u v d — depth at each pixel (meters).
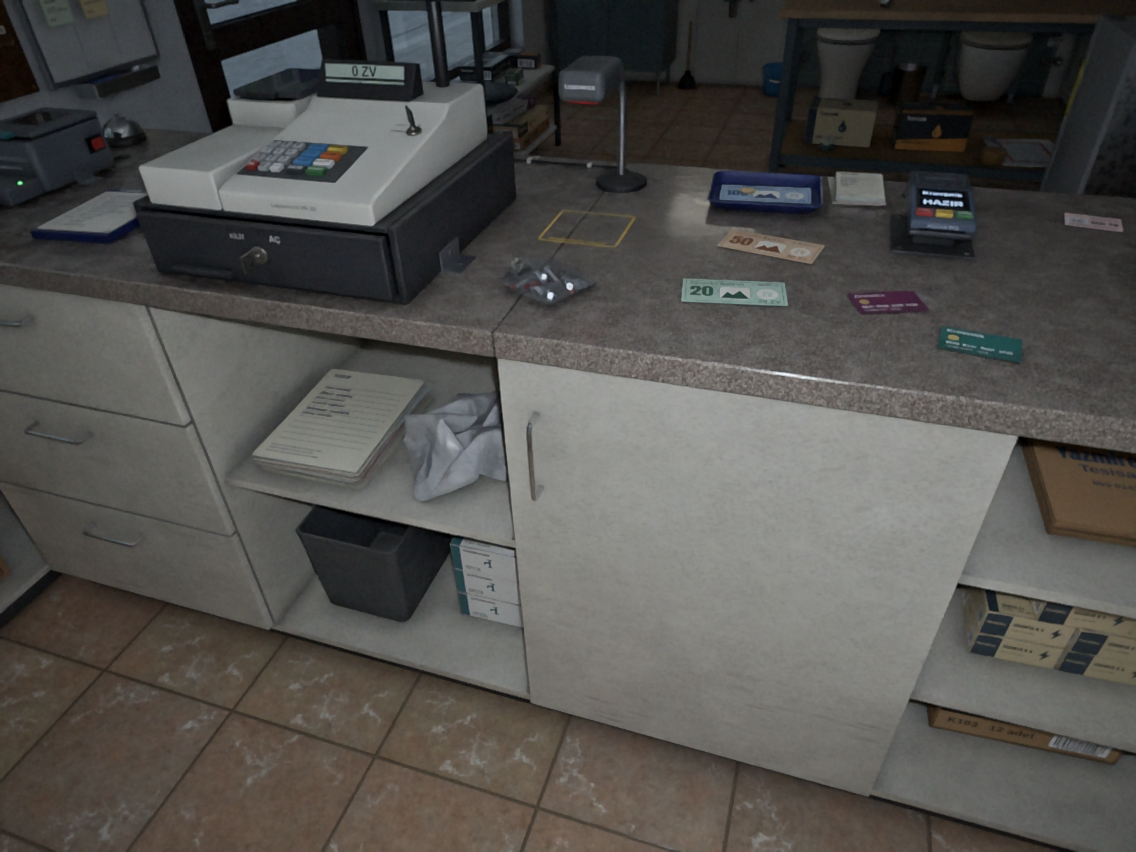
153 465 1.391
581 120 4.985
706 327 0.936
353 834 1.374
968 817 1.270
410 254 0.993
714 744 1.345
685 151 4.402
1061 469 1.116
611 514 1.092
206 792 1.446
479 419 1.419
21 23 1.981
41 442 1.466
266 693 1.614
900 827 1.351
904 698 1.123
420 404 1.555
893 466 0.898
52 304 1.214
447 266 1.096
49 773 1.487
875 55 5.200
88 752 1.520
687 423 0.956
